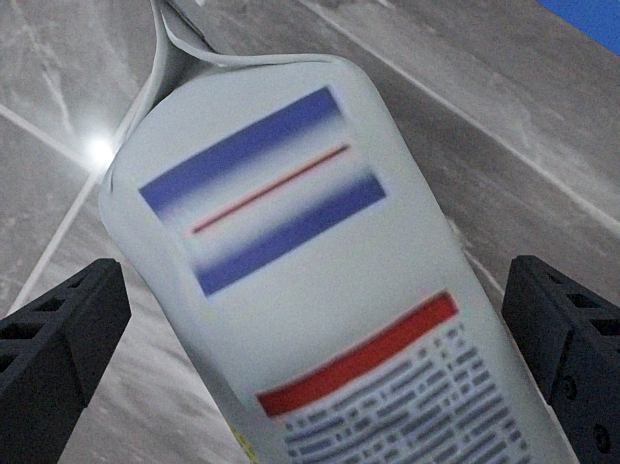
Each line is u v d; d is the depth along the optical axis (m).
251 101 0.083
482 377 0.088
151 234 0.088
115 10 0.196
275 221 0.083
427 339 0.087
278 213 0.083
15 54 0.200
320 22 0.194
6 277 0.210
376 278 0.085
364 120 0.084
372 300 0.085
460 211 0.199
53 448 0.079
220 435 0.213
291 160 0.083
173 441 0.215
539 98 0.193
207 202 0.083
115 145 0.202
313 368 0.084
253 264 0.083
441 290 0.087
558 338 0.084
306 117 0.083
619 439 0.069
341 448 0.085
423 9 0.191
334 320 0.084
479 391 0.088
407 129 0.196
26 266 0.209
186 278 0.087
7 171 0.205
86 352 0.089
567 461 0.092
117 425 0.215
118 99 0.200
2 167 0.205
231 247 0.083
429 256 0.087
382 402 0.084
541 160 0.196
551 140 0.195
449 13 0.191
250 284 0.084
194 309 0.088
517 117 0.194
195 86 0.086
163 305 0.099
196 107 0.083
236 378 0.089
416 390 0.085
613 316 0.083
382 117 0.085
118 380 0.213
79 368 0.086
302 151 0.083
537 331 0.092
